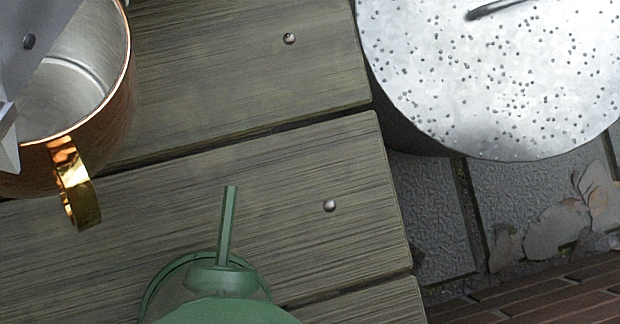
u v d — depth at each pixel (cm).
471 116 110.9
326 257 65.4
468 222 151.0
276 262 64.7
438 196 150.1
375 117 67.2
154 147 63.9
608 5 115.8
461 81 111.0
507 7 109.5
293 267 64.8
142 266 62.9
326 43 67.0
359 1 109.9
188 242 63.7
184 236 63.7
